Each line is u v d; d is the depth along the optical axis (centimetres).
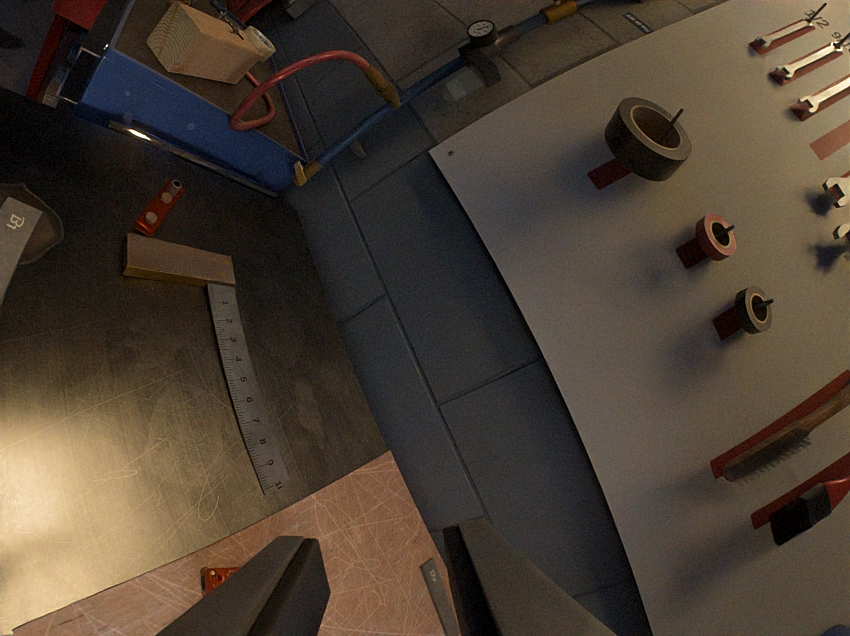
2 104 15.2
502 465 46.4
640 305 38.4
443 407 50.7
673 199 36.6
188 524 21.6
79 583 11.6
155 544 18.1
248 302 42.2
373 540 39.3
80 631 9.8
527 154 45.5
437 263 52.5
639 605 34.8
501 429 46.9
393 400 54.3
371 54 61.8
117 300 24.8
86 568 12.6
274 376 40.5
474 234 50.3
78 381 18.6
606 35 41.3
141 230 29.4
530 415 45.4
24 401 13.9
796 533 22.1
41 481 12.8
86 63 31.0
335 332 57.9
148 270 27.9
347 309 58.9
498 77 45.8
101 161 26.6
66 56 71.2
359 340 57.5
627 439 37.9
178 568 18.3
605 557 38.5
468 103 51.7
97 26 25.7
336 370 52.9
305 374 45.9
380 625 31.0
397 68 58.5
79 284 21.3
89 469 16.5
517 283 45.5
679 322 36.1
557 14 40.2
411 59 57.3
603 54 40.2
